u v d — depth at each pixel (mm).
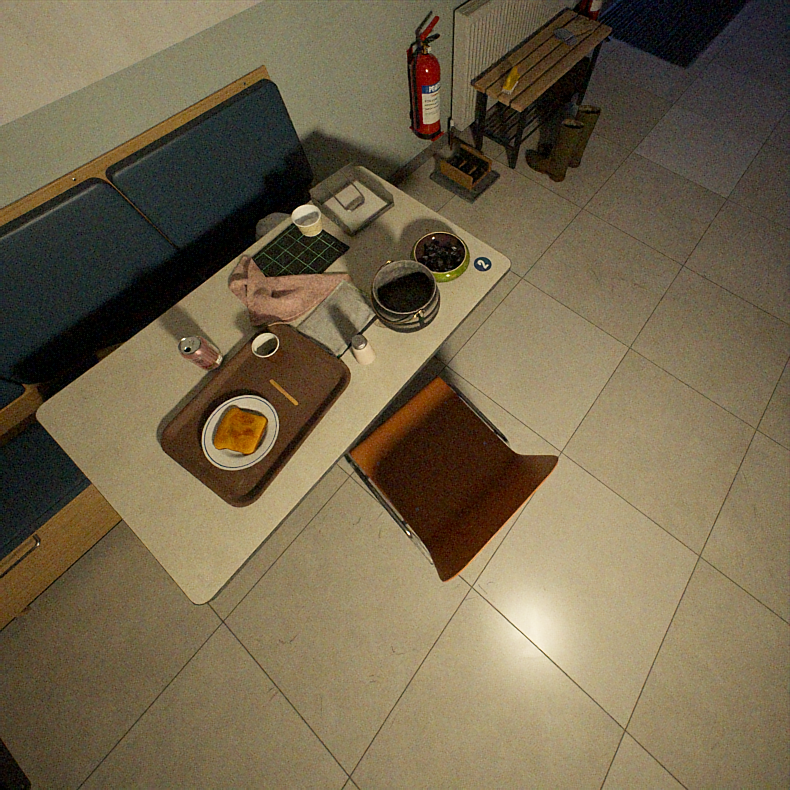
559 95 2485
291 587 1464
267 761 1265
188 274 1565
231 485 925
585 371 1869
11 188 1024
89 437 969
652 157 2521
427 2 1731
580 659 1393
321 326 1109
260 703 1323
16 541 1144
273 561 1498
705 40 3116
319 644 1392
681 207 2340
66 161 1076
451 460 1254
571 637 1419
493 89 2066
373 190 1340
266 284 1145
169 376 1041
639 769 1279
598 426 1756
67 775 1242
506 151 2510
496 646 1402
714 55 3023
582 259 2154
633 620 1446
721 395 1833
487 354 1895
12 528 1134
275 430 965
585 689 1358
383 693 1340
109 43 1009
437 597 1462
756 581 1512
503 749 1289
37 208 1072
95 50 996
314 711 1317
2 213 1030
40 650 1374
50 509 1169
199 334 1096
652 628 1438
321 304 1141
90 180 1121
